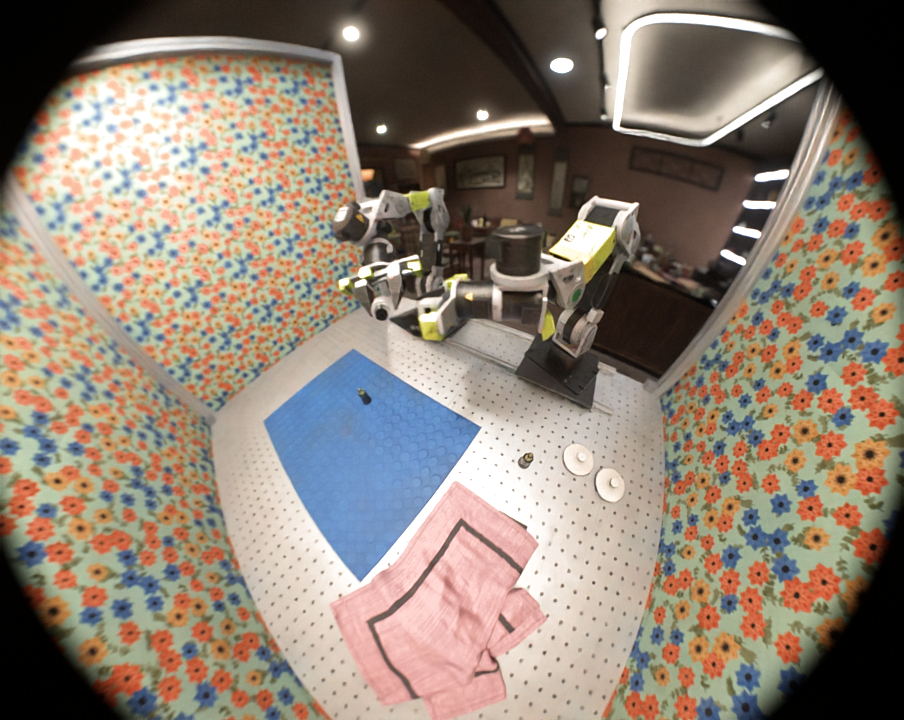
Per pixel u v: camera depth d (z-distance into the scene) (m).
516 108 1.589
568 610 0.148
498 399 0.445
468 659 0.104
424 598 0.172
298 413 0.444
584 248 0.216
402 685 0.088
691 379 0.275
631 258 1.033
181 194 0.186
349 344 0.649
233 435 0.393
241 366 0.504
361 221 0.276
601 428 0.357
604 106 1.044
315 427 0.413
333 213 0.562
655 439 0.309
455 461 0.347
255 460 0.346
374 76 0.865
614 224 0.192
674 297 0.911
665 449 0.284
